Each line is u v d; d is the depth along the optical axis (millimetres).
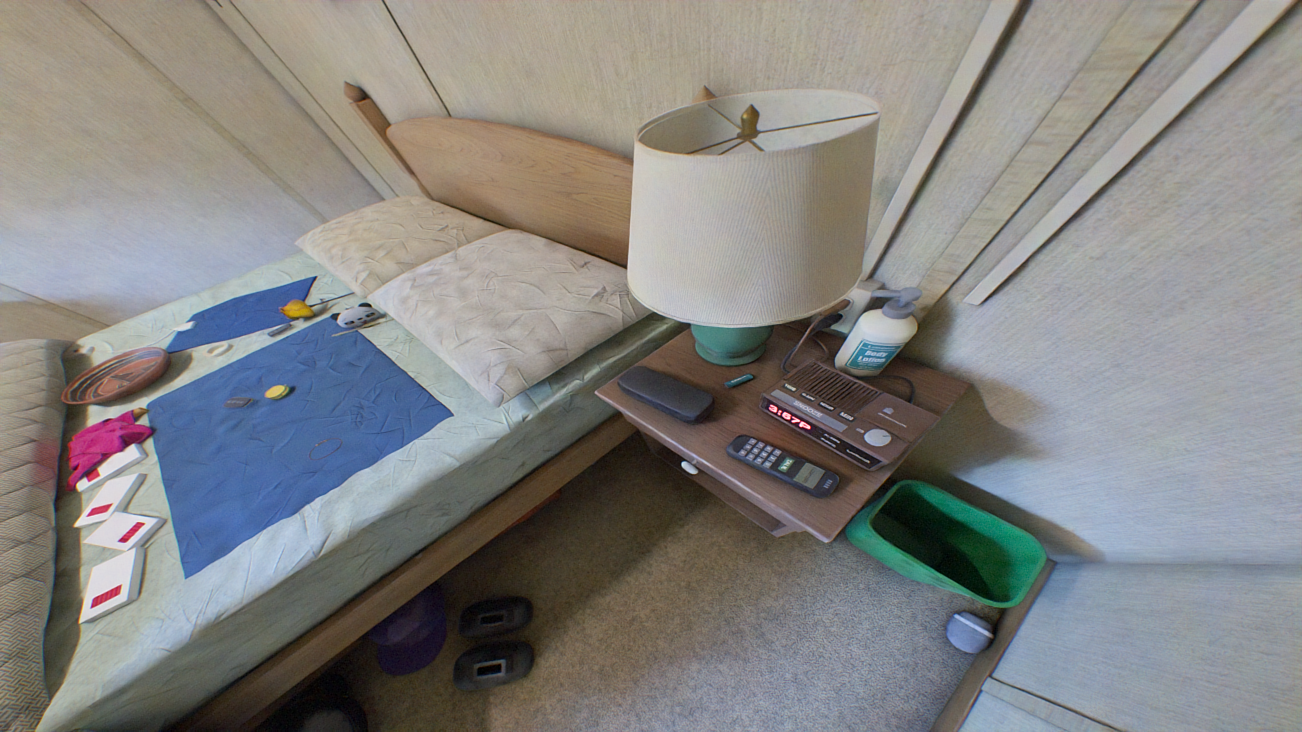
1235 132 264
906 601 851
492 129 796
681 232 351
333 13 901
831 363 630
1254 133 259
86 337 1119
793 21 368
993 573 719
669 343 719
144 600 562
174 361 1001
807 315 413
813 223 326
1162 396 426
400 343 906
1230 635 477
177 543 623
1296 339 325
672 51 465
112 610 557
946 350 561
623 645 873
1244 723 406
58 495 734
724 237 337
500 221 1194
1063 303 415
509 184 950
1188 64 254
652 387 597
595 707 807
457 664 854
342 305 1070
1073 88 290
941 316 522
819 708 756
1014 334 477
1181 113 271
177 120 1546
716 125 420
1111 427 494
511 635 920
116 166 1525
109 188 1549
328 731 795
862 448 459
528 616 925
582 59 558
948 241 439
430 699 858
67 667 508
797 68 397
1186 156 285
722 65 442
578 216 859
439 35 720
